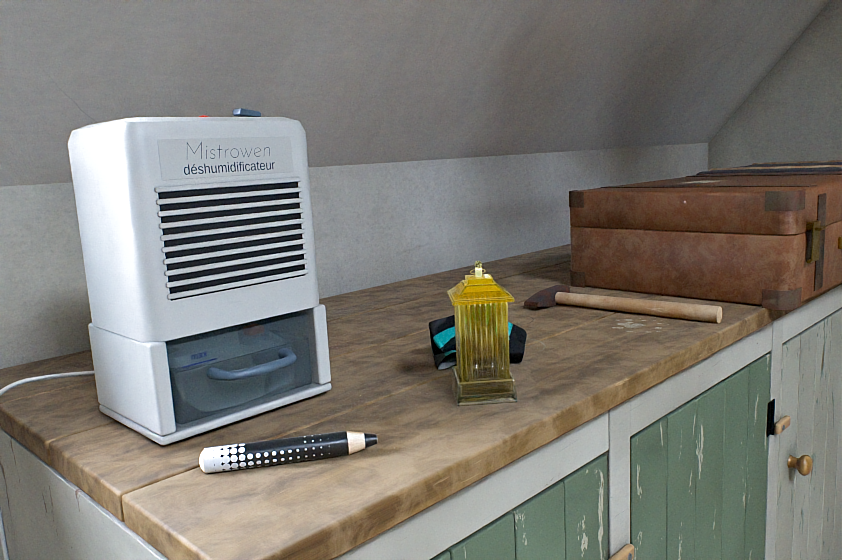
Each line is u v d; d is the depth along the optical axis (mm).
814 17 1882
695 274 994
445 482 509
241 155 589
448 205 1361
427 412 620
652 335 828
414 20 1017
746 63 1847
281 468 523
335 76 1009
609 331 856
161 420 561
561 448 651
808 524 1214
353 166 1190
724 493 935
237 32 857
